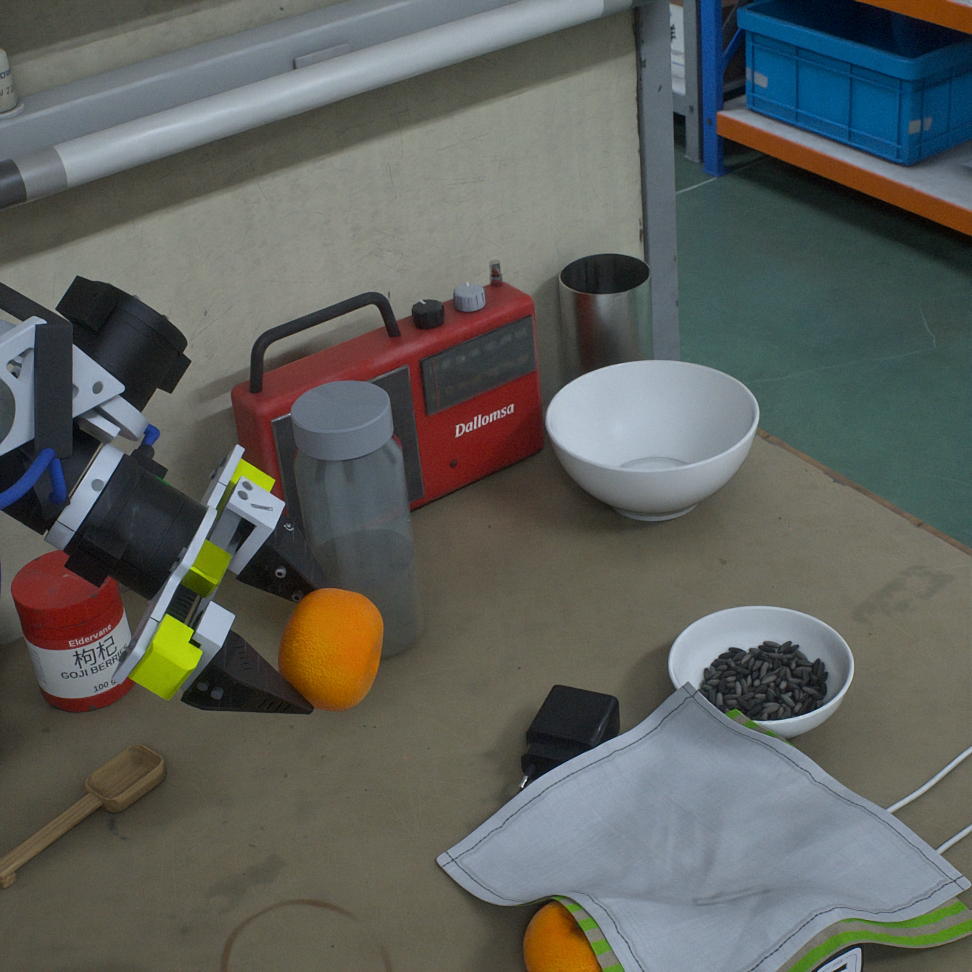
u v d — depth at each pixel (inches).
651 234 53.15
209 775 39.77
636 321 49.86
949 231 126.07
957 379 108.17
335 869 36.90
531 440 49.51
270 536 34.39
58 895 36.89
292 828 38.07
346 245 46.84
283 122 44.05
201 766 40.06
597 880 35.78
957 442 102.05
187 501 32.64
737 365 111.96
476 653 42.76
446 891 36.10
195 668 31.74
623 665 41.88
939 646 41.43
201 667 31.70
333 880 36.63
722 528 46.38
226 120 39.27
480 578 45.40
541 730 38.43
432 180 47.63
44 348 29.44
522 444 49.36
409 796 38.63
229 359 46.13
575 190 50.88
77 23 39.66
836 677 39.72
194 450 46.69
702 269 124.07
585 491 48.46
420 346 45.67
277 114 40.05
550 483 48.95
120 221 42.48
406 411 46.17
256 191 44.44
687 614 43.35
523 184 49.61
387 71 41.29
